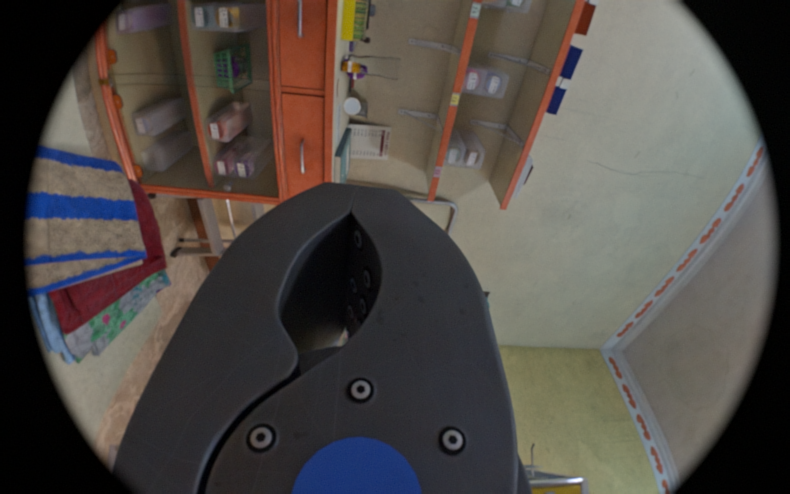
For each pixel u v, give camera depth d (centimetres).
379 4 116.7
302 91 97.1
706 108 138.3
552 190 170.8
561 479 56.4
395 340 6.1
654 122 145.0
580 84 135.3
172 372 5.0
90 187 25.7
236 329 5.8
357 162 160.2
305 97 97.7
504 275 212.5
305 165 112.7
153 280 36.7
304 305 9.0
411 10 118.2
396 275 7.4
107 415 115.9
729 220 179.8
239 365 5.3
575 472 189.0
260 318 6.1
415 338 6.2
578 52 105.6
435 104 142.3
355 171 163.4
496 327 249.8
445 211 179.4
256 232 8.0
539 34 120.6
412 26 122.0
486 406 5.4
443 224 185.2
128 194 29.2
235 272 6.8
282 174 114.5
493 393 5.6
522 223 185.0
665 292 225.3
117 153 111.7
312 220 8.9
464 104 142.2
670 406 206.6
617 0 112.1
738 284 171.1
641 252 200.2
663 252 200.4
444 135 123.0
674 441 194.3
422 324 6.5
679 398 200.6
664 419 208.9
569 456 197.4
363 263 9.7
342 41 97.7
